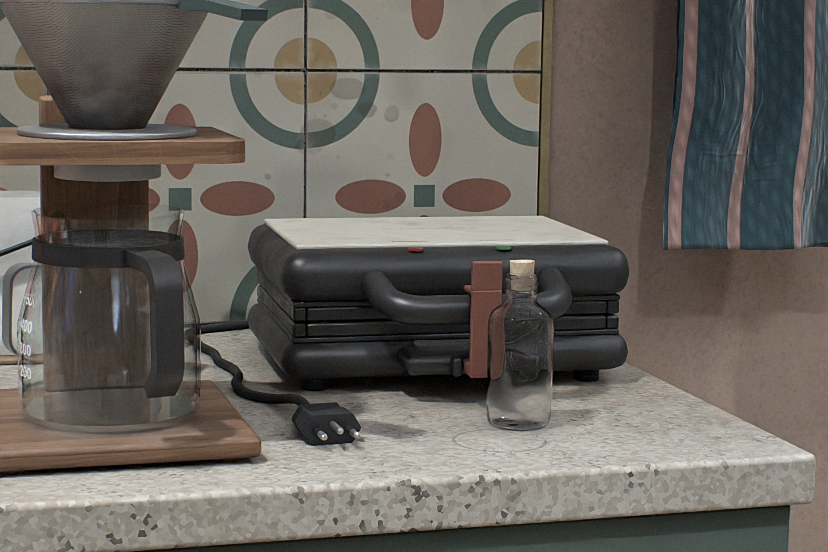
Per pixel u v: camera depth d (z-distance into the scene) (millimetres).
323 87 1362
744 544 1009
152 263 918
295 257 1117
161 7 922
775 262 1507
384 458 971
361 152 1378
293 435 1021
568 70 1427
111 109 948
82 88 940
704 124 1381
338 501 918
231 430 968
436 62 1384
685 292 1488
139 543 891
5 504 871
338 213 1380
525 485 947
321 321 1133
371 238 1169
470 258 1139
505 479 943
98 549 885
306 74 1358
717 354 1505
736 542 1007
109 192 1047
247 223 1361
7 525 870
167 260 924
